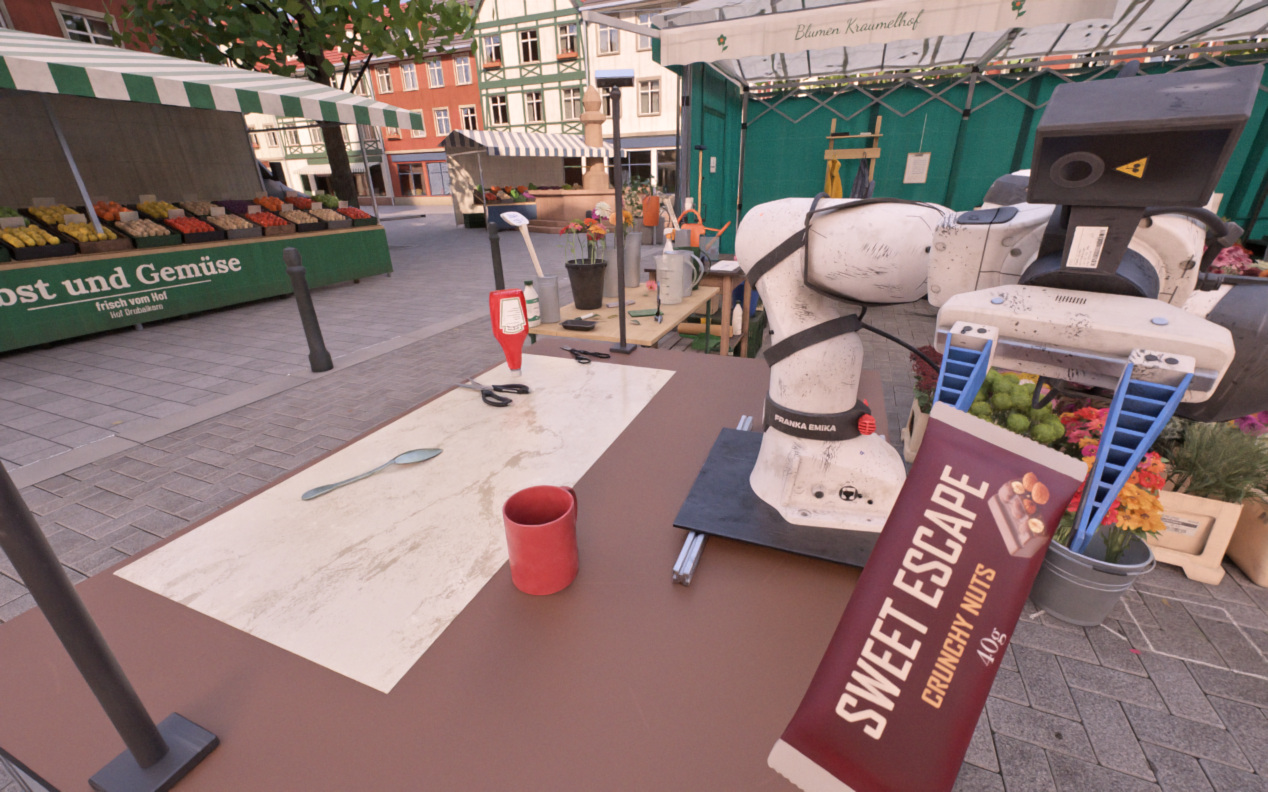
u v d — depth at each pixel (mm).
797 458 635
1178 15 4391
